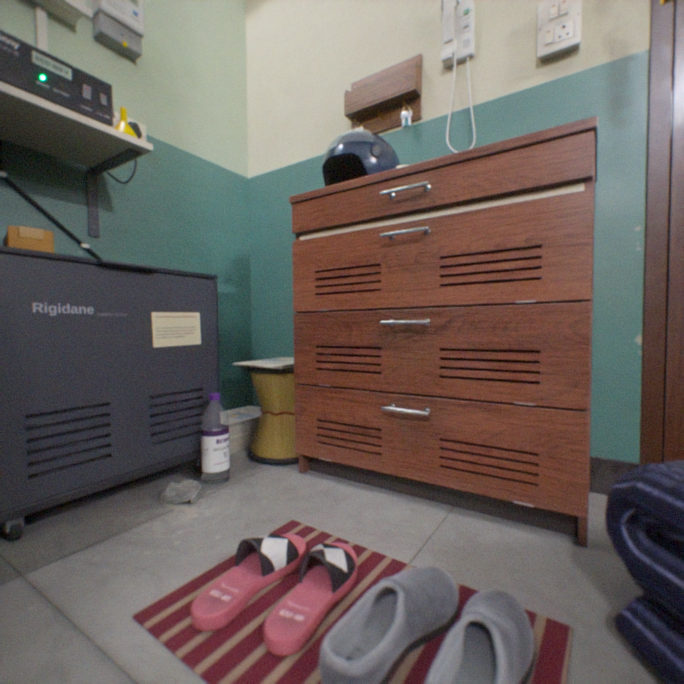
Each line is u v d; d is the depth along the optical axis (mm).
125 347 982
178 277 1104
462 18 1180
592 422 1054
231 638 558
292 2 1569
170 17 1418
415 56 1280
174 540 830
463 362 894
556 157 774
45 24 1089
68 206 1154
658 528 484
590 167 743
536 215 798
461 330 893
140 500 1027
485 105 1174
